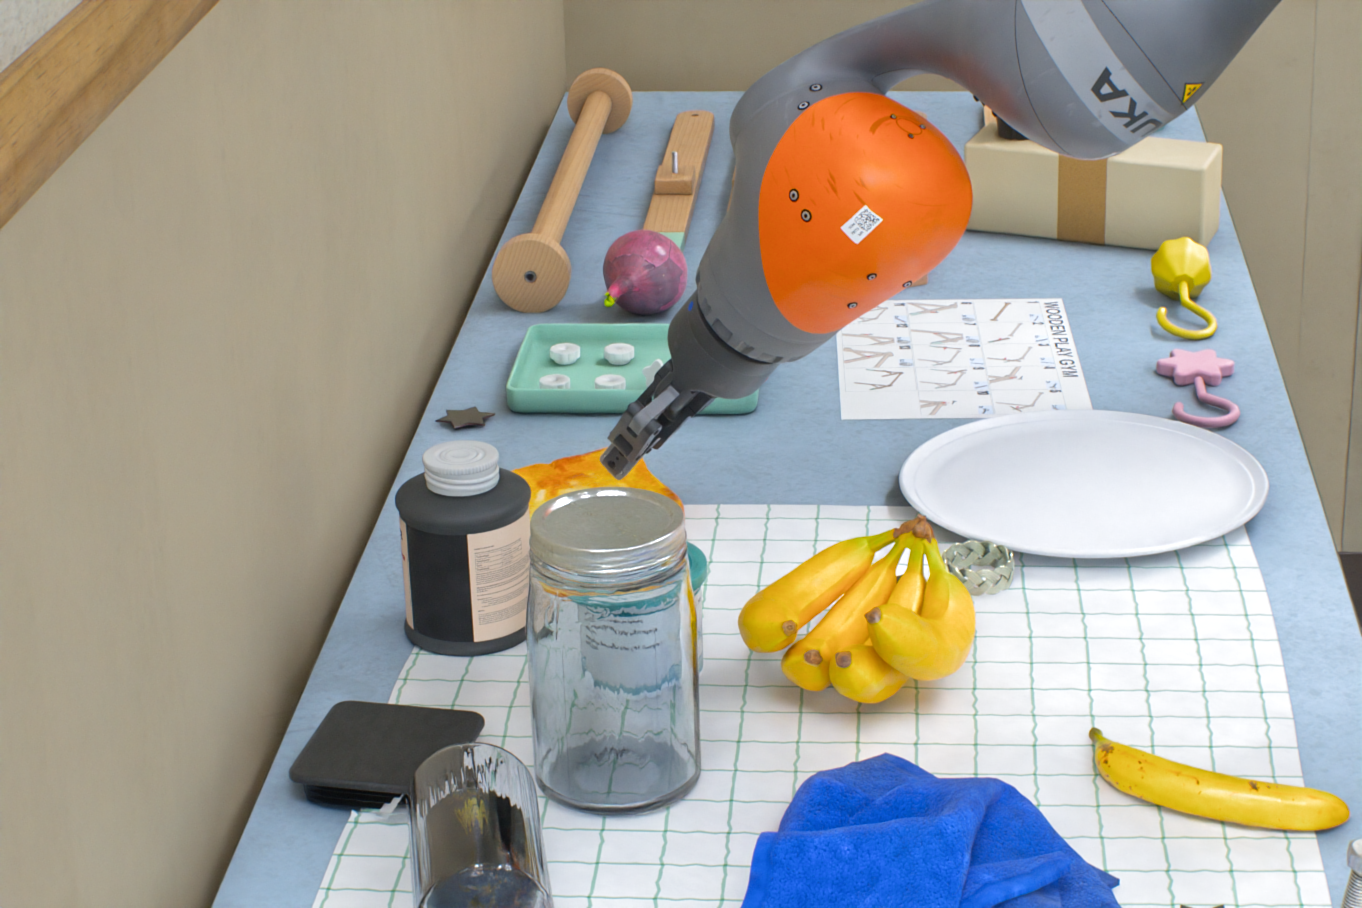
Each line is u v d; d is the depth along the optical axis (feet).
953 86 10.552
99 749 4.638
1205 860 5.121
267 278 5.832
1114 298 7.918
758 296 5.764
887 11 10.457
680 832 5.287
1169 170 8.165
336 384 6.541
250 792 5.712
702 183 9.015
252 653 5.729
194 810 5.262
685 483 6.806
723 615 6.130
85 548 4.558
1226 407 7.091
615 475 6.364
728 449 6.991
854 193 5.473
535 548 5.215
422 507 5.890
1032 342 7.609
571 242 8.509
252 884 5.158
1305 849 5.139
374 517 7.014
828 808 5.145
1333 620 6.012
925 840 4.923
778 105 5.679
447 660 5.970
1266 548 6.360
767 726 5.655
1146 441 6.860
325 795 5.390
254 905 5.090
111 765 4.709
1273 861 5.106
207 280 5.335
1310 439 10.992
